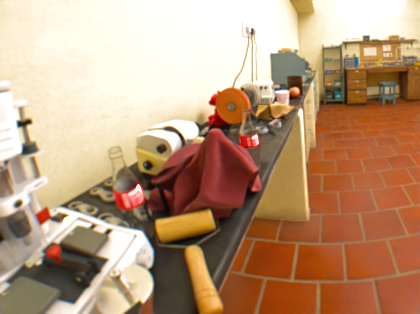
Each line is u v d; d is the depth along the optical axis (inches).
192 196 11.65
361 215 44.92
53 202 6.75
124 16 17.74
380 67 161.96
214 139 12.70
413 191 51.76
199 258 7.09
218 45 42.01
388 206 47.06
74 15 11.23
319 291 23.44
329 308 19.68
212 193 11.13
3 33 5.12
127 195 7.76
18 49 6.22
